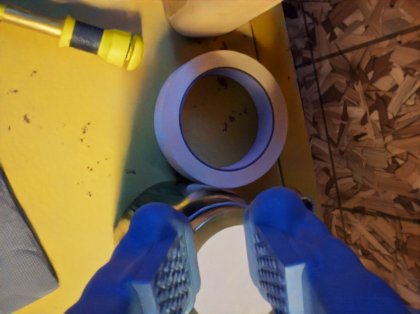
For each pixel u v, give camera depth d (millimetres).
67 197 316
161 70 343
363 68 499
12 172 301
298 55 607
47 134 311
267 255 127
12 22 289
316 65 576
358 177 549
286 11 609
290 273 111
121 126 331
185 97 350
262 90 350
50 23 294
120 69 331
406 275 506
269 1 265
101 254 325
